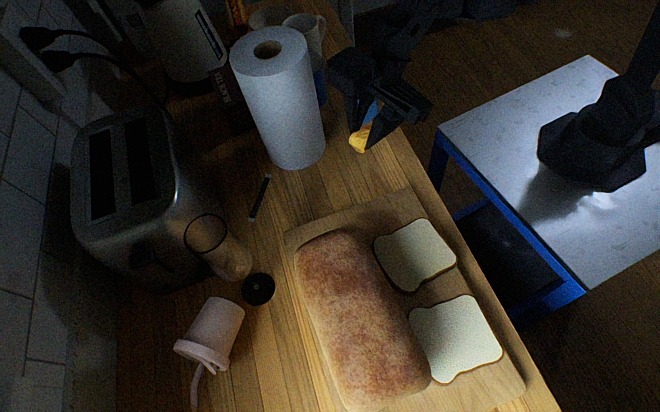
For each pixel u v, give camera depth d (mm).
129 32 901
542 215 721
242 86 558
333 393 488
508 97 889
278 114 584
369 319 413
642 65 582
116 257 479
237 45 563
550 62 2058
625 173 738
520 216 728
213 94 860
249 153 753
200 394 526
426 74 2120
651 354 1274
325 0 1009
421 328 506
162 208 469
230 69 777
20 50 535
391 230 602
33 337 445
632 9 2210
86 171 516
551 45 2128
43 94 597
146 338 578
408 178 677
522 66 2066
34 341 444
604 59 2023
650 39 548
